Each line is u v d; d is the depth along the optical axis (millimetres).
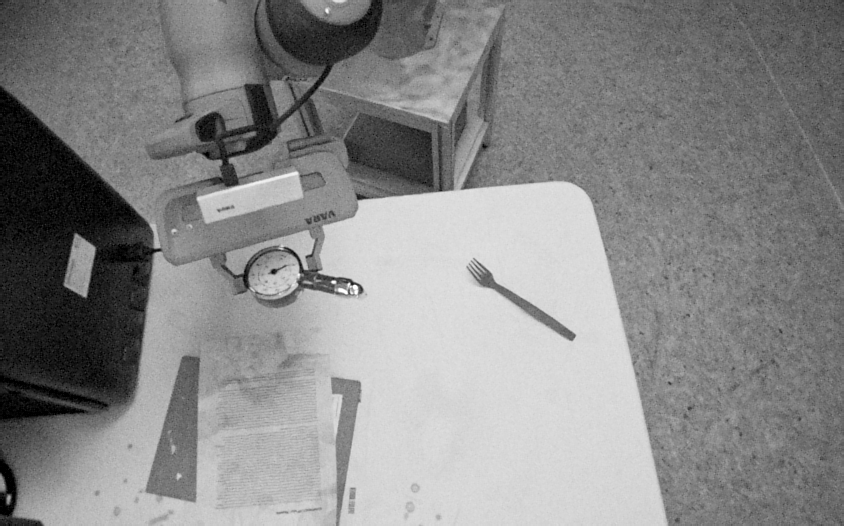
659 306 1430
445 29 1161
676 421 1295
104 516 685
